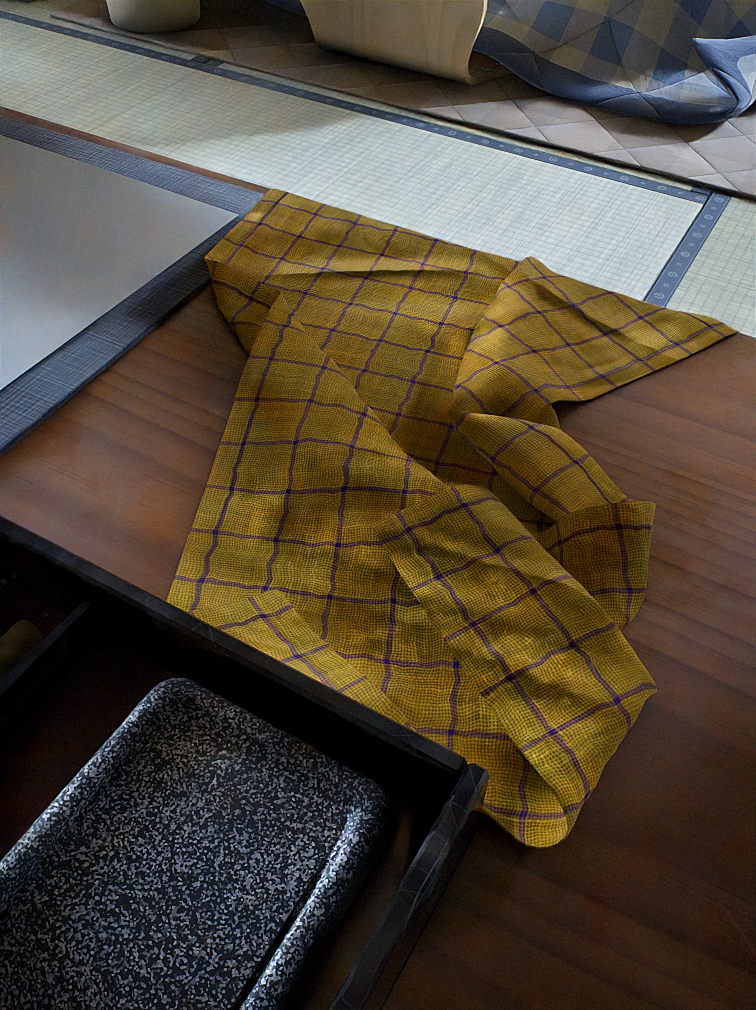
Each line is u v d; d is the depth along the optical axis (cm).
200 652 30.0
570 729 30.0
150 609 30.2
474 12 152.8
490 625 33.0
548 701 30.9
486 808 29.4
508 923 27.3
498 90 167.4
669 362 45.8
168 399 43.3
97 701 31.4
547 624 32.7
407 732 27.3
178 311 48.1
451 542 35.8
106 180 56.5
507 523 36.3
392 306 48.6
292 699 28.7
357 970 22.8
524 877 28.3
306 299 48.8
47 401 42.5
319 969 25.7
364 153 151.4
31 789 29.2
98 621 32.3
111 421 42.1
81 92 165.1
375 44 167.1
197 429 41.9
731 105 159.0
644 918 27.5
